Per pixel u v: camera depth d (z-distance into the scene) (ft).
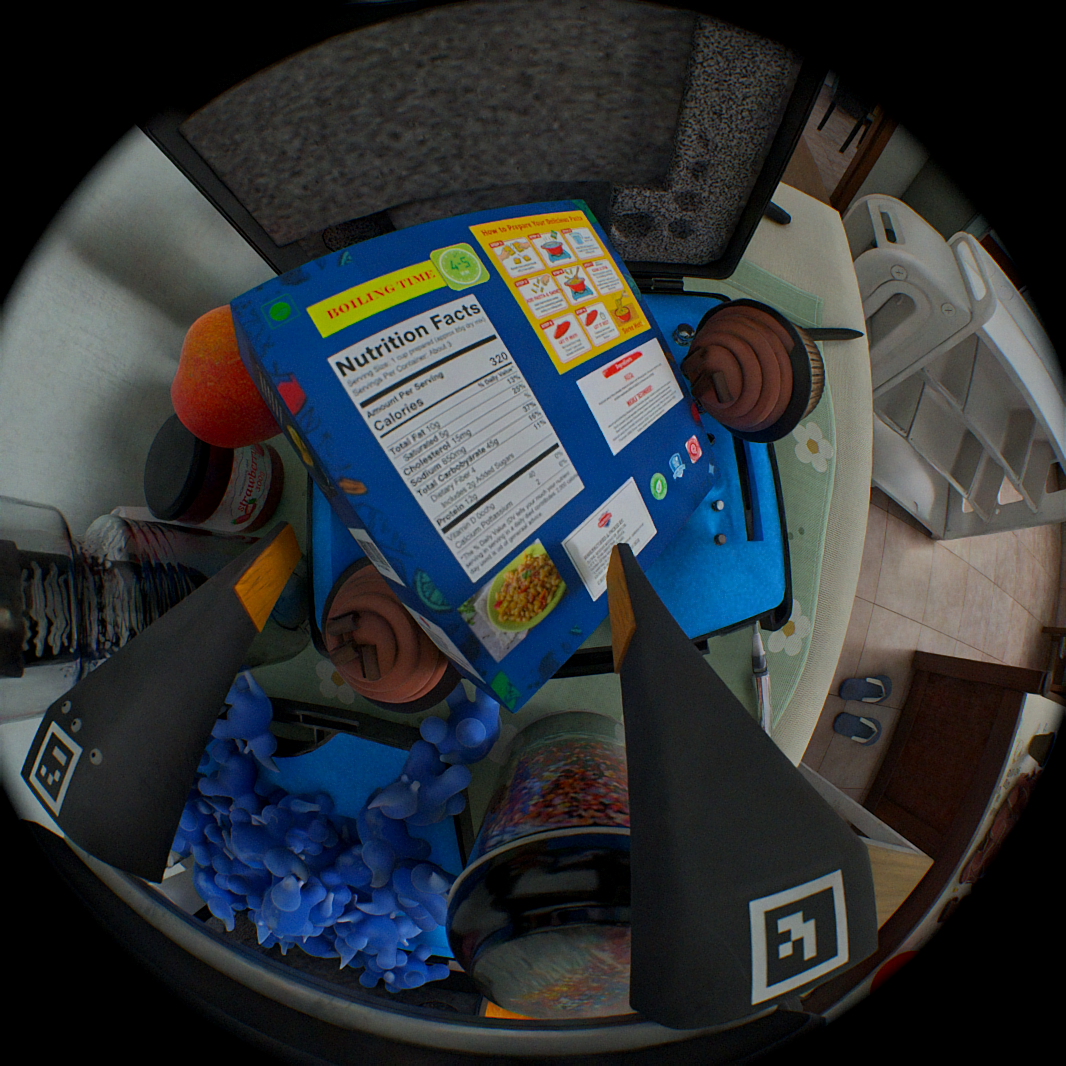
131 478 0.672
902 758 2.424
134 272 0.434
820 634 0.649
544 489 0.355
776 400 0.418
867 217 1.206
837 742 2.872
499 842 0.331
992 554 2.688
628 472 0.411
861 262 1.183
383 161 0.351
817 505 0.662
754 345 0.398
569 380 0.365
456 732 0.516
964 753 1.572
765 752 0.175
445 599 0.310
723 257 0.564
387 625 0.422
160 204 0.381
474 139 0.337
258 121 0.204
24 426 0.302
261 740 0.571
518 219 0.323
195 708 0.219
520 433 0.339
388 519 0.283
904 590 2.911
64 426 0.420
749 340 0.401
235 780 0.546
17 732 0.277
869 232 1.309
